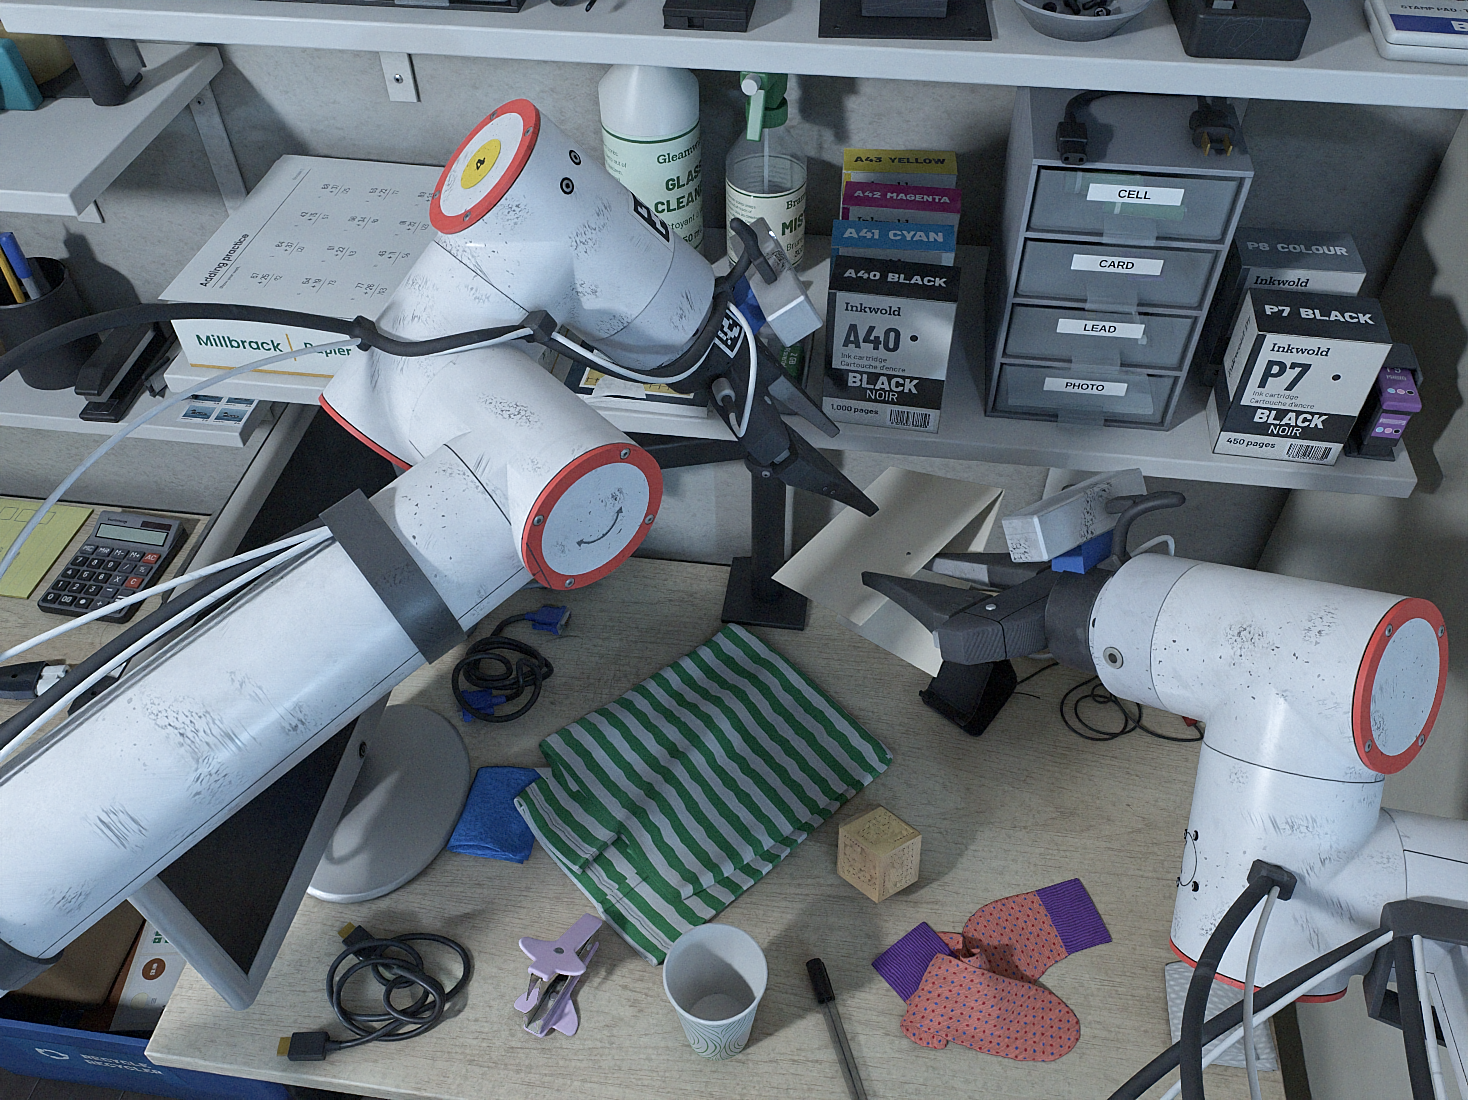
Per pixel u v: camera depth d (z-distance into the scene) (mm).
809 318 657
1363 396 781
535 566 544
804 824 1105
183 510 1435
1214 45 632
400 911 1056
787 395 801
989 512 783
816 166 992
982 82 659
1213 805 552
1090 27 639
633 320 636
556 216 586
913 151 907
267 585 517
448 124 1011
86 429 1131
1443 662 541
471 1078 956
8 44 876
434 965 1022
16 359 471
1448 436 843
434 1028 984
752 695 1189
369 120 1019
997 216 920
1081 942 1027
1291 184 945
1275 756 530
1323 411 795
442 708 1207
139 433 1125
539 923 1047
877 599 771
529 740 1179
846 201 859
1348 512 1003
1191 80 642
